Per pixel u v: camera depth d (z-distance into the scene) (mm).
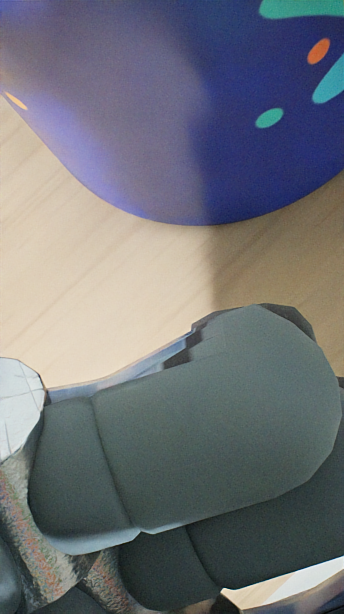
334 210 256
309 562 120
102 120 220
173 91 210
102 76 205
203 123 221
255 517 117
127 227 268
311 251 255
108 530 106
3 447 103
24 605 110
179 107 215
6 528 105
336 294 251
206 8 193
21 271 272
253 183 245
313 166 249
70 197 275
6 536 105
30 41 197
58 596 110
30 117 235
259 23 203
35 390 107
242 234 260
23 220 276
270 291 255
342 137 247
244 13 198
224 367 103
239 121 224
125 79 205
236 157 235
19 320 269
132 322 261
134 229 268
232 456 103
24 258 273
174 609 125
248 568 120
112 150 232
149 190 248
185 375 104
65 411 105
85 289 267
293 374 103
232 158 235
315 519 116
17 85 218
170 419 103
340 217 255
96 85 208
